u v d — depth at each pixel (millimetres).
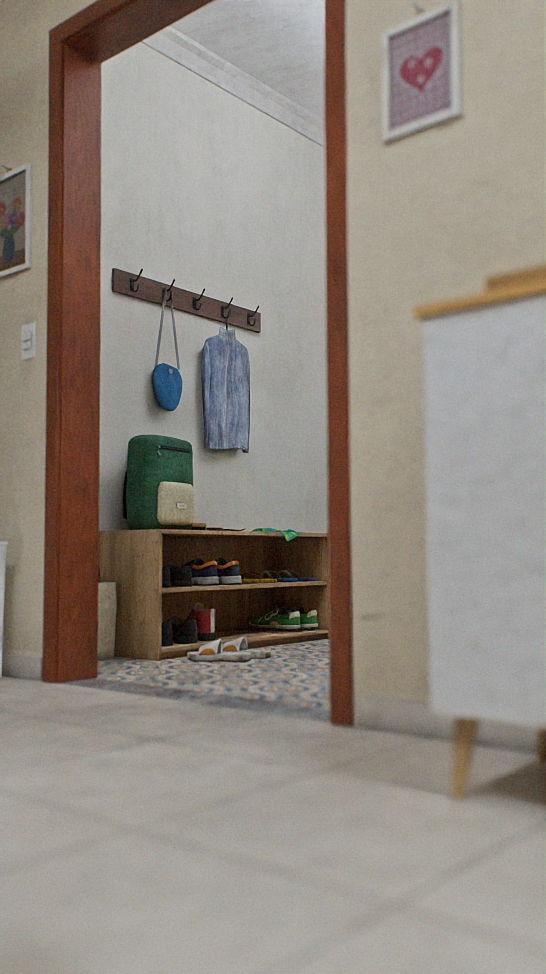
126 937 956
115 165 3880
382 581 2074
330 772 1661
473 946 931
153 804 1456
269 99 4642
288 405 4704
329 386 2186
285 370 4700
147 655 3453
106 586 3490
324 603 4262
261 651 3455
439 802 1461
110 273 3826
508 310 1425
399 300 2084
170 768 1699
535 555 1375
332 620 2144
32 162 3073
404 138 2100
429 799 1479
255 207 4582
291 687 2717
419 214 2062
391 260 2105
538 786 1562
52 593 2857
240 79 4459
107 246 3821
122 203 3898
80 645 2906
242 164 4521
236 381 4336
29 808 1441
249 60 4346
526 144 1901
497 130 1946
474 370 1458
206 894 1073
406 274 2076
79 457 2940
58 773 1667
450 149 2019
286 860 1189
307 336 4861
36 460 2972
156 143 4073
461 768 1477
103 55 3049
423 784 1574
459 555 1458
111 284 3827
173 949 926
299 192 4871
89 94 3055
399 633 2036
